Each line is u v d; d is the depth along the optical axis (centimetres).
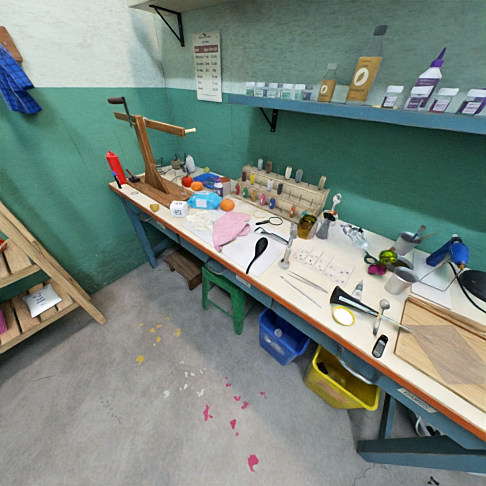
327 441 86.0
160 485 75.3
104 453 81.1
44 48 76.4
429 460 53.8
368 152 69.3
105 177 112.8
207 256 80.1
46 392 95.9
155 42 103.1
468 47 46.4
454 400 38.8
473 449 43.5
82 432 85.7
